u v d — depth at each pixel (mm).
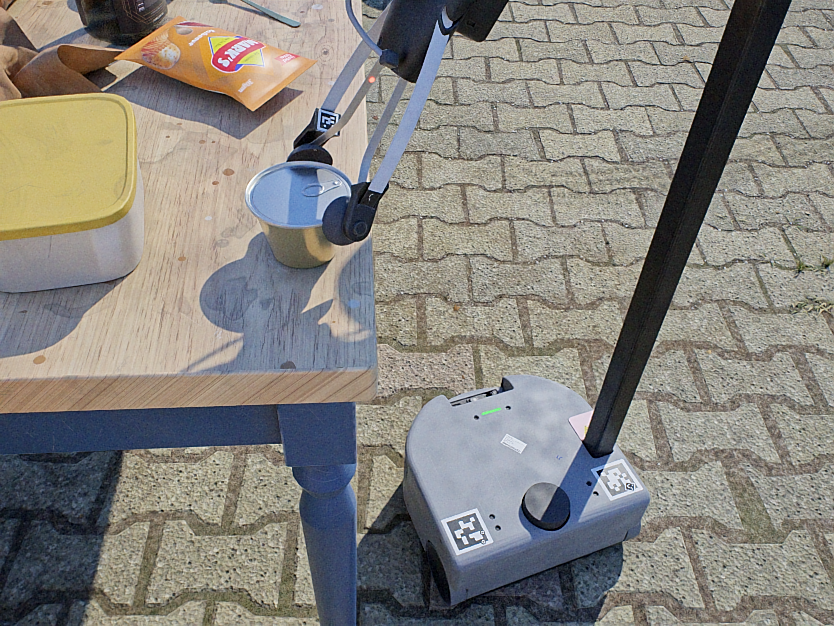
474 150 2125
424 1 524
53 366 553
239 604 1219
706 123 807
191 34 809
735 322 1695
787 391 1560
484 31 558
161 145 750
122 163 611
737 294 1756
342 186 621
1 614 1198
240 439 681
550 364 1589
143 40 837
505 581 1201
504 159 2101
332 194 613
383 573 1260
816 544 1328
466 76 2412
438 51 534
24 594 1217
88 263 594
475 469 1215
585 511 1171
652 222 1930
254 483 1368
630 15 2749
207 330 582
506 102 2310
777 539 1331
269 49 813
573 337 1645
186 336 577
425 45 535
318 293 614
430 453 1233
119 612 1206
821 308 1735
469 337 1636
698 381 1572
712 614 1236
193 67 785
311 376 562
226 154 743
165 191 699
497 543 1129
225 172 723
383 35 561
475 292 1730
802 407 1535
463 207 1949
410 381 1543
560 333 1652
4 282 592
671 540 1320
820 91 2416
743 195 2024
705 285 1773
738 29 736
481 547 1123
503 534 1139
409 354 1593
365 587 1244
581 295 1736
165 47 801
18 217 560
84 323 583
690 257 1841
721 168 845
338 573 847
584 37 2621
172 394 566
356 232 577
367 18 2668
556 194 1999
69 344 568
